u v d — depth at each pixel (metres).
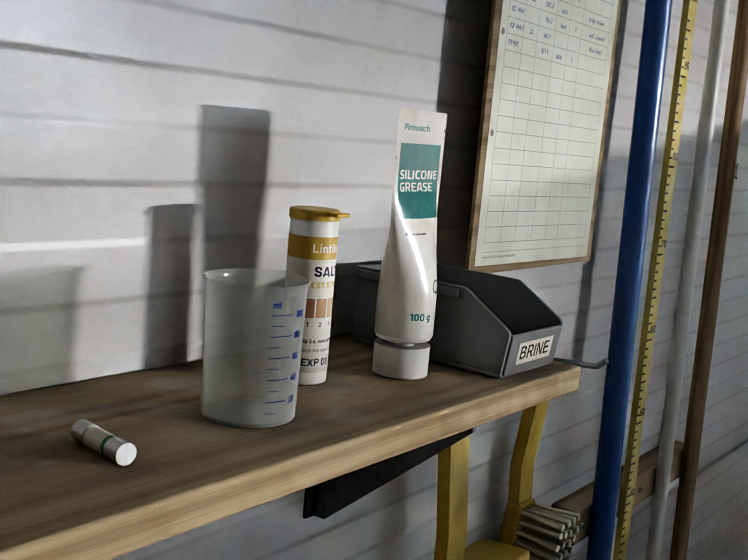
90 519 0.355
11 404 0.479
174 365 0.579
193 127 0.566
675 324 1.188
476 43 0.789
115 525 0.361
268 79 0.608
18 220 0.485
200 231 0.584
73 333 0.523
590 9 0.867
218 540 0.643
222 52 0.574
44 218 0.497
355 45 0.669
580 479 1.115
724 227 1.235
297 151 0.640
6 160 0.475
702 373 1.263
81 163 0.509
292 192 0.643
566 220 0.899
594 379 1.098
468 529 0.919
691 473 1.283
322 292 0.554
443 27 0.748
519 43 0.779
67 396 0.500
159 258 0.562
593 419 1.116
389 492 0.799
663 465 1.209
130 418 0.474
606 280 1.078
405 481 0.816
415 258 0.582
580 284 1.026
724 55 1.258
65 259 0.511
